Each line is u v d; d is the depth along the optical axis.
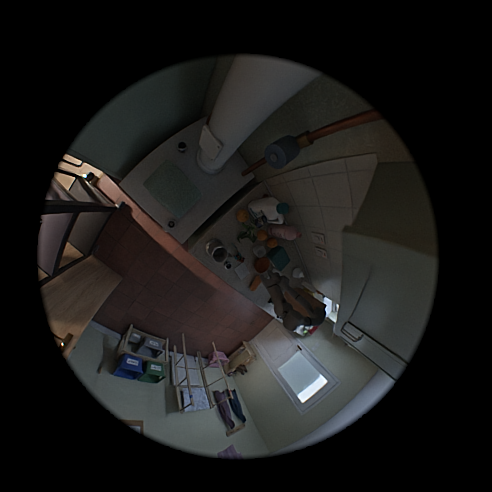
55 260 0.346
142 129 0.269
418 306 0.082
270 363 2.165
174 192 0.416
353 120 0.121
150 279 1.315
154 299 1.413
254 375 2.138
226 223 0.616
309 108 0.188
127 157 0.334
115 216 0.923
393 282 0.119
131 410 0.567
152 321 1.491
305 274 1.158
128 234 1.049
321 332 1.989
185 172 0.477
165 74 0.121
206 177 0.526
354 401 0.757
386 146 0.122
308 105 0.182
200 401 1.145
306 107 0.190
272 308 1.092
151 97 0.170
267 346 2.496
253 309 2.385
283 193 0.591
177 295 1.551
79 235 0.657
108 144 0.203
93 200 0.649
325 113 0.173
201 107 0.371
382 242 0.103
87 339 0.791
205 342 2.135
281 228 0.634
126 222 1.002
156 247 1.241
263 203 0.499
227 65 0.157
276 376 1.888
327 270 0.803
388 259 0.106
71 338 0.305
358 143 0.175
